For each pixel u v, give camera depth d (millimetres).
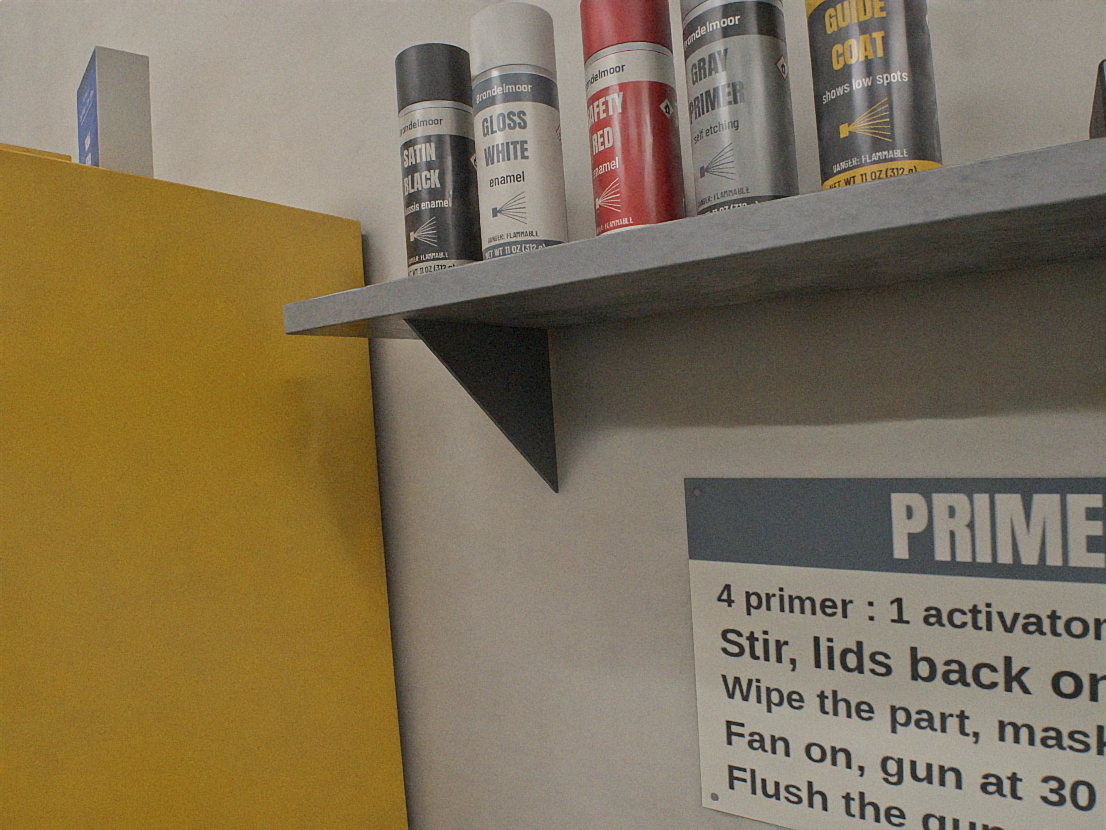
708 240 367
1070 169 278
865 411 530
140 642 579
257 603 675
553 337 684
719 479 596
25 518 513
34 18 1339
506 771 746
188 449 625
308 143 873
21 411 514
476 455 745
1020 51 460
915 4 375
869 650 534
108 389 569
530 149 510
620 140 490
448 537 774
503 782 749
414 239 569
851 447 537
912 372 511
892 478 520
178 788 596
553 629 702
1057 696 465
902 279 489
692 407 608
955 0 479
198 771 613
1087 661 455
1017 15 459
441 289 471
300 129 881
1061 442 460
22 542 510
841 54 386
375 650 796
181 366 623
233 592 654
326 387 759
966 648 497
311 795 711
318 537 739
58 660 525
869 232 324
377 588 804
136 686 573
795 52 544
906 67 373
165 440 608
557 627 699
